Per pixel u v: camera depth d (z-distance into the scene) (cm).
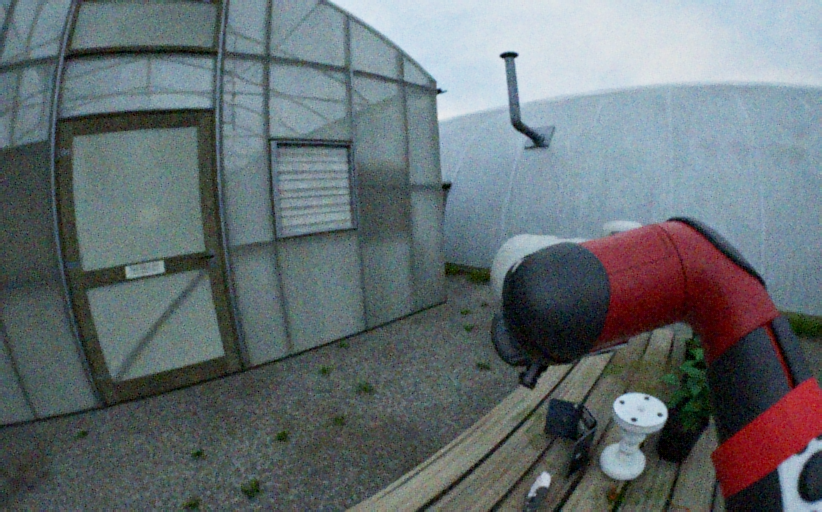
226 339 236.8
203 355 224.6
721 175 266.0
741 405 11.5
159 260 199.0
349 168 304.7
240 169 233.3
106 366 171.6
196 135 207.8
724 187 260.9
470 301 404.1
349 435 173.0
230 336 239.0
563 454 58.2
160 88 181.9
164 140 192.2
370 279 327.5
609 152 390.6
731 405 12.4
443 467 60.1
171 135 195.1
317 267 287.2
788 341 10.3
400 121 334.0
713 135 285.6
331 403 205.9
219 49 204.9
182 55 187.3
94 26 133.1
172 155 197.9
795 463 6.1
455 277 525.8
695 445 47.2
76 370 153.7
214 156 218.8
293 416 190.2
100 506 85.7
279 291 264.9
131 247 184.5
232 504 114.0
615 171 374.9
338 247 299.8
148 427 158.5
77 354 155.3
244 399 206.0
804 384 8.1
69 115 139.0
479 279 504.4
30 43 100.2
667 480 41.7
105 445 130.2
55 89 126.6
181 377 211.9
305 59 255.6
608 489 45.3
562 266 21.2
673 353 88.2
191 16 182.3
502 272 262.7
